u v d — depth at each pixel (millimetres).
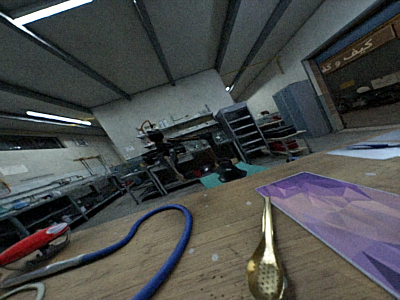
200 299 141
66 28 1153
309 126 2739
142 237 290
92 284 208
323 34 2027
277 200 259
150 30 1322
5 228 1780
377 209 173
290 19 1972
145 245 259
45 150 2767
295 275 134
